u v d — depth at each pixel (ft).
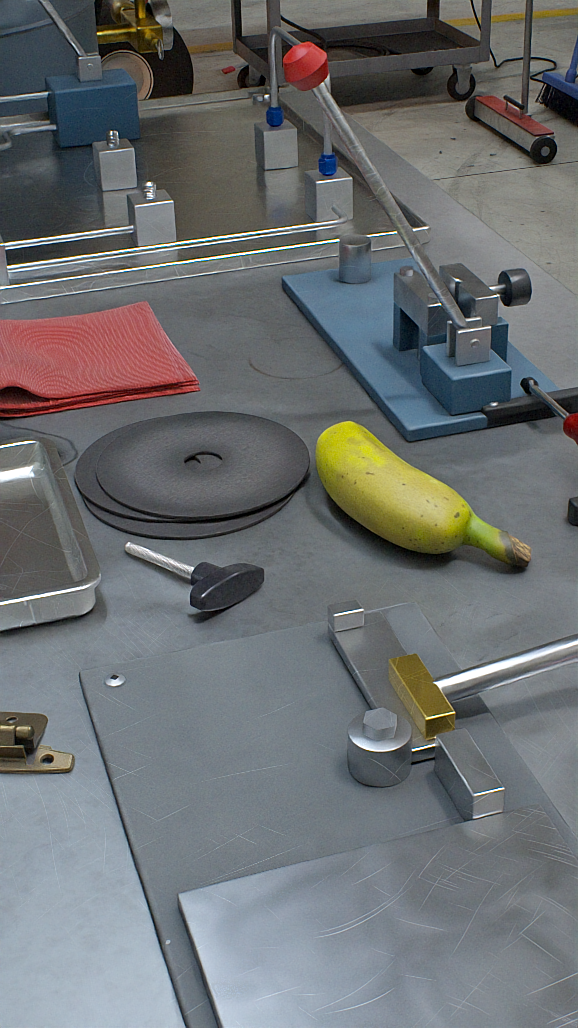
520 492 2.672
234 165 4.332
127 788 1.977
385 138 14.618
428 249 3.732
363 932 1.711
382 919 1.727
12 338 3.211
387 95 15.985
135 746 2.052
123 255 3.628
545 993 1.625
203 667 2.205
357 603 2.235
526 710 2.135
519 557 2.425
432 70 16.853
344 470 2.530
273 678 2.176
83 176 4.288
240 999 1.631
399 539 2.460
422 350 2.950
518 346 3.214
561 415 2.774
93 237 3.753
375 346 3.158
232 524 2.591
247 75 16.030
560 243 11.989
